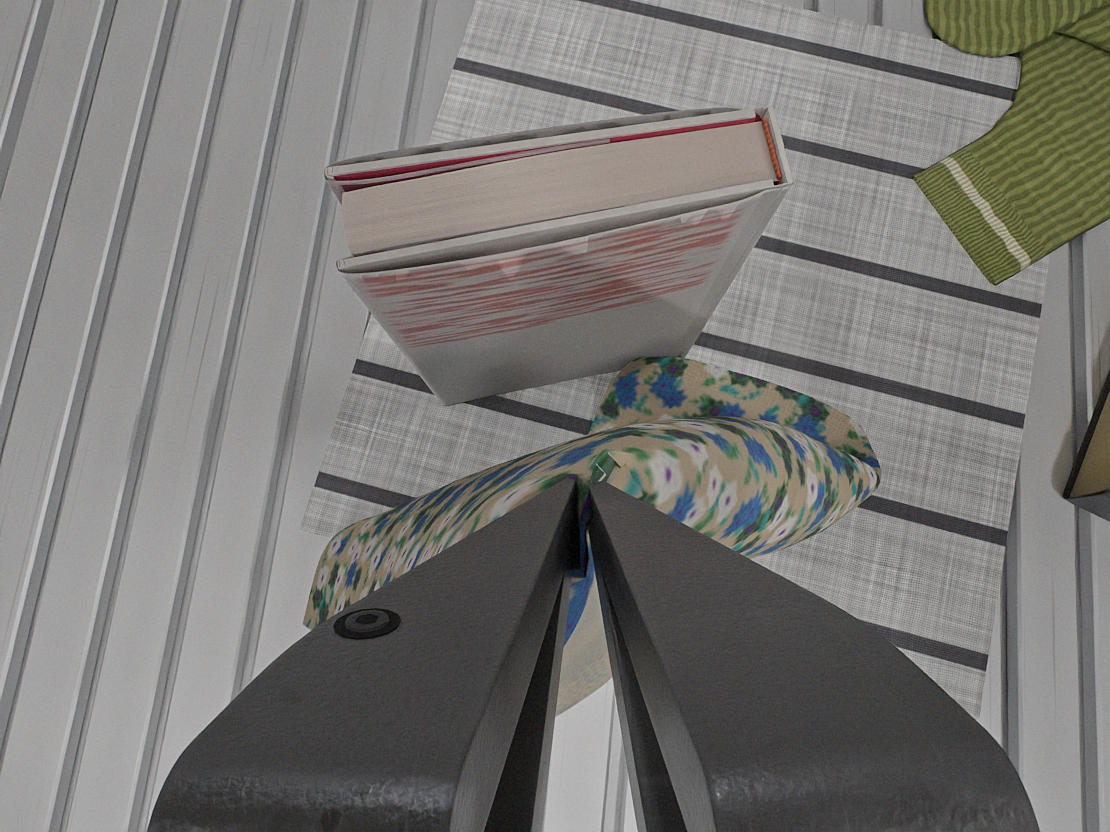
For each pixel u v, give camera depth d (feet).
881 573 1.265
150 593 1.271
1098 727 1.224
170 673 1.284
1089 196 1.382
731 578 0.250
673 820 0.264
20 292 1.378
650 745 0.285
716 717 0.173
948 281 1.365
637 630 0.241
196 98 1.453
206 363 1.349
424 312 0.831
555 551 0.313
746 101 1.438
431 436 1.315
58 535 1.291
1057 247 1.367
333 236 1.395
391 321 0.845
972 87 1.441
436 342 0.948
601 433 0.614
